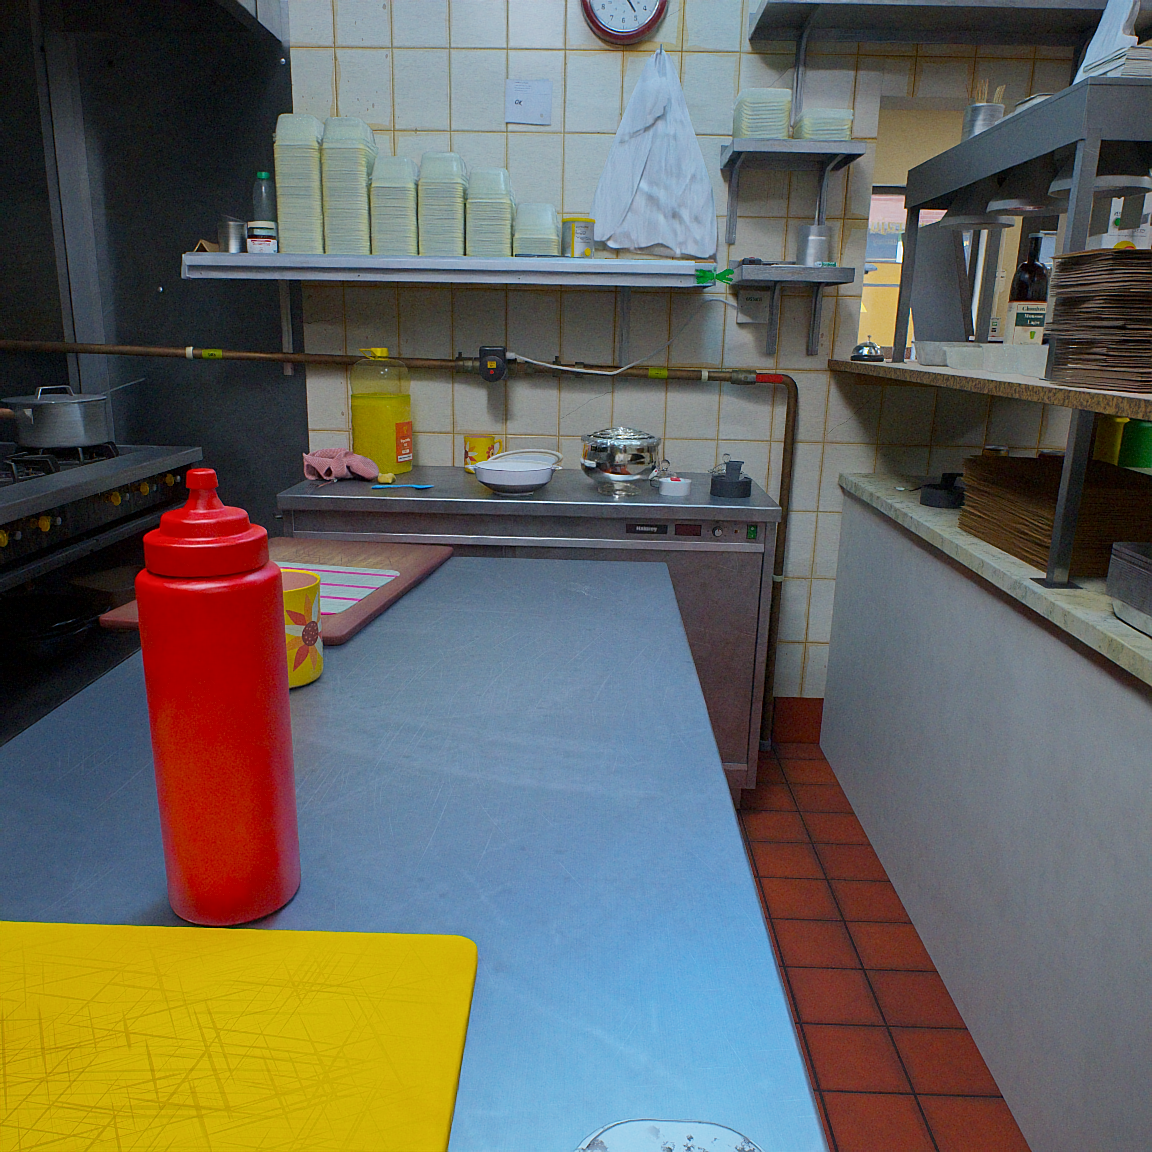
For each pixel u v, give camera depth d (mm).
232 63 2469
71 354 2572
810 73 2430
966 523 1891
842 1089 1580
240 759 518
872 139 2468
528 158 2507
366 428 2491
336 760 754
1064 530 1469
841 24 2353
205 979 480
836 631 2748
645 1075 440
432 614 1143
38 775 717
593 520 2226
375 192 2352
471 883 591
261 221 2407
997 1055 1594
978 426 2652
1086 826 1333
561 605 1192
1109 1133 1245
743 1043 461
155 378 2694
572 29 2422
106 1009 457
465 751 775
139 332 2661
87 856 610
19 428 2300
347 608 1116
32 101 2408
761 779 2682
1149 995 1169
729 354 2624
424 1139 388
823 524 2740
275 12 2397
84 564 2657
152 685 510
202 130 2515
